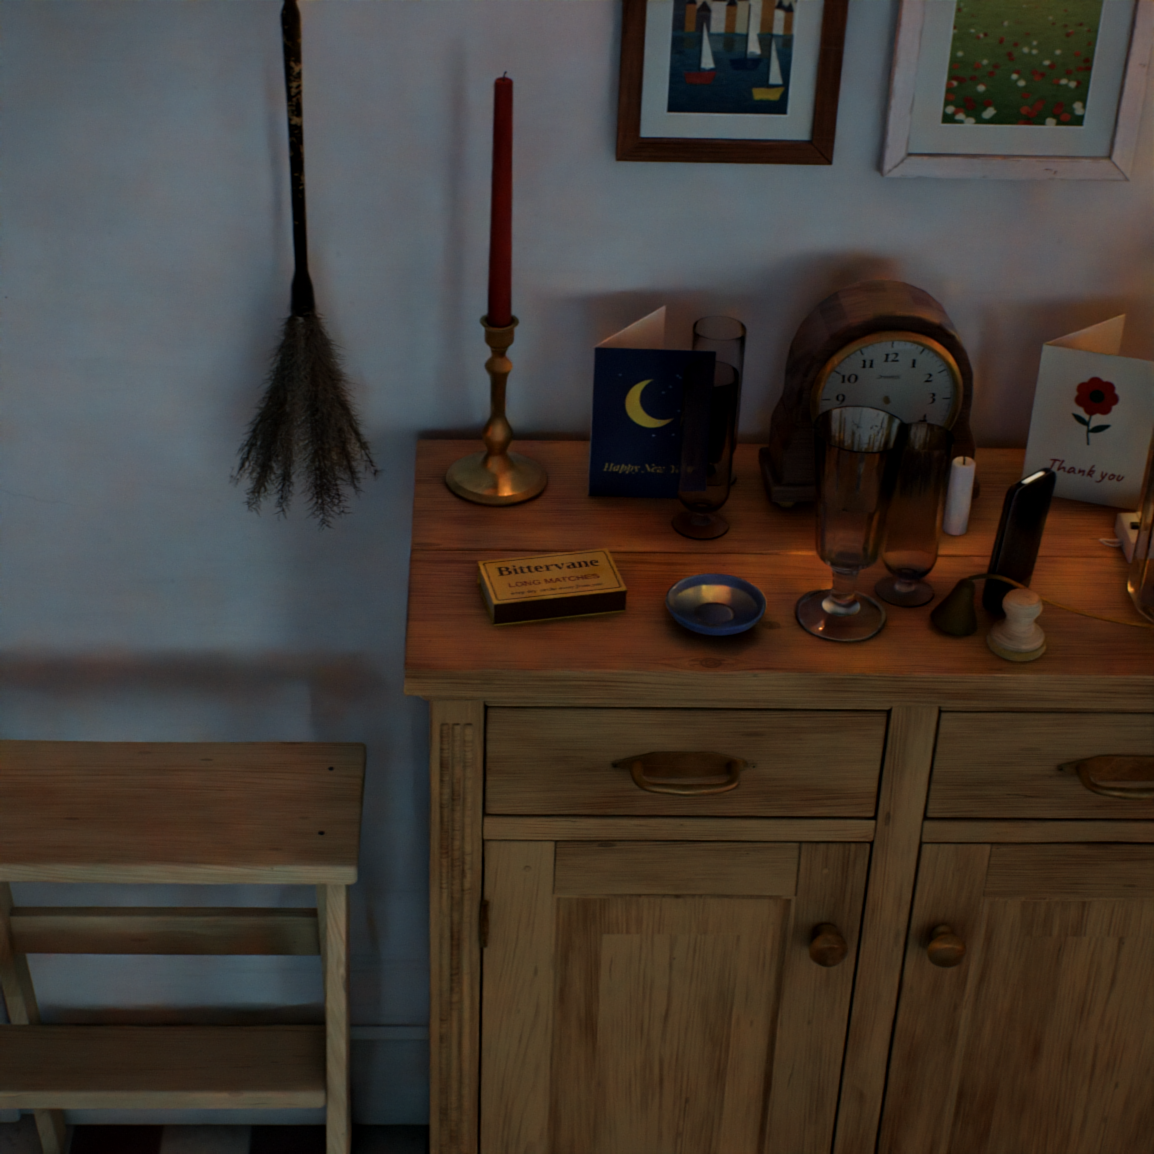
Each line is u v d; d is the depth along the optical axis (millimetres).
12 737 2363
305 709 2355
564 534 2030
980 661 1887
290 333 2051
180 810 2074
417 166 2041
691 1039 2112
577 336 2135
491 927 2031
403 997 2571
